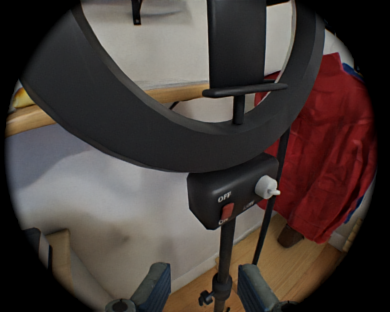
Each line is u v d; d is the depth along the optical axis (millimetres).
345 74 386
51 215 488
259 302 69
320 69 441
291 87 168
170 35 503
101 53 74
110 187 573
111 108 81
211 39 106
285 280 927
